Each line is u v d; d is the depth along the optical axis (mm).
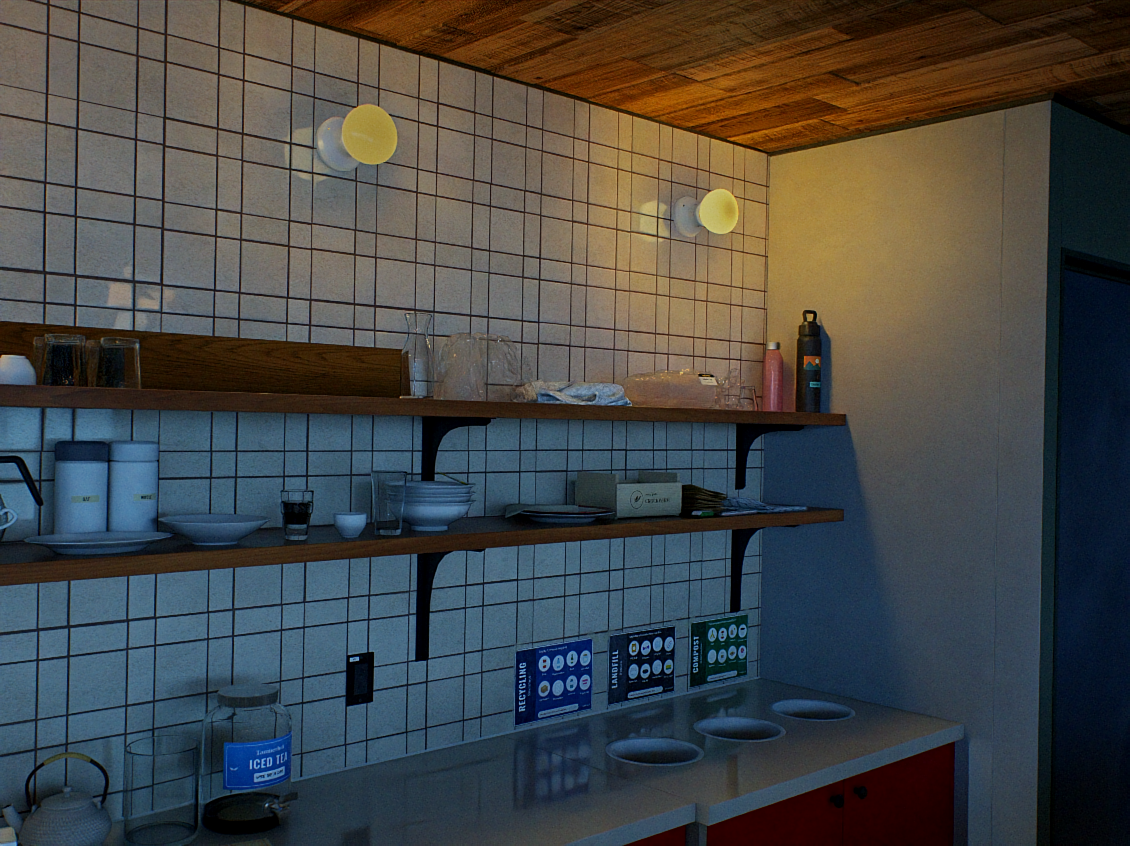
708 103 3051
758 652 3578
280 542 2173
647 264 3210
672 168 3276
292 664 2470
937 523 3140
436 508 2404
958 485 3095
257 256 2401
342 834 2162
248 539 2216
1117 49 2574
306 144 2476
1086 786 3311
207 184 2324
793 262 3511
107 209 2189
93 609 2181
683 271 3314
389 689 2642
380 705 2625
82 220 2158
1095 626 3340
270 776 2158
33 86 2096
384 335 2618
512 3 2356
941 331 3139
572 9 2379
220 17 2341
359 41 2565
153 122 2247
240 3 2362
